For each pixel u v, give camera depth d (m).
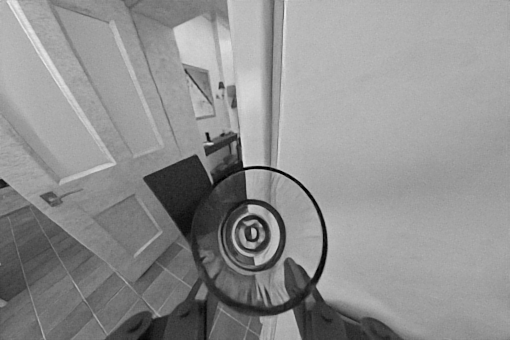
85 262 1.266
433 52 0.088
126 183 0.943
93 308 0.956
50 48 0.568
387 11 0.088
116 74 0.811
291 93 0.139
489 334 0.178
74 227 0.733
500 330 0.168
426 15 0.082
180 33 1.550
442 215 0.135
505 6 0.068
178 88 1.245
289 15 0.110
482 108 0.091
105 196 0.844
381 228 0.171
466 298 0.167
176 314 0.054
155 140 1.104
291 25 0.113
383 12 0.089
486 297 0.155
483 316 0.169
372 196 0.156
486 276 0.144
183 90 1.297
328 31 0.105
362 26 0.096
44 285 1.097
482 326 0.177
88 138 0.746
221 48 2.108
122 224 0.965
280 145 0.174
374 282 0.226
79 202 0.739
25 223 1.785
